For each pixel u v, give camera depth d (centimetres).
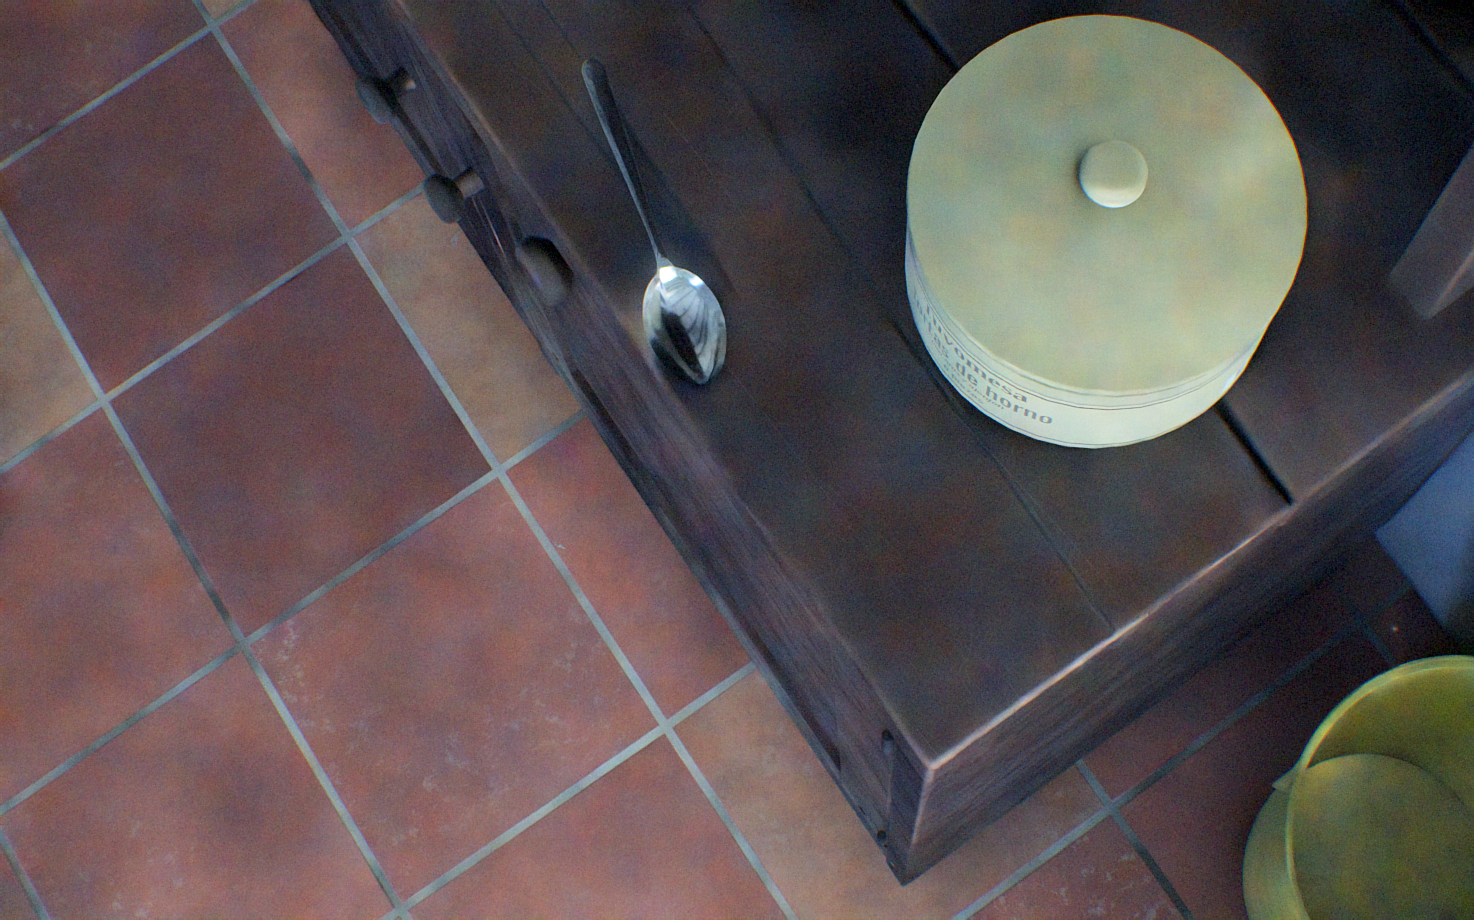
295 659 160.9
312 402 167.0
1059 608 69.2
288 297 169.9
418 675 159.9
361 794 157.4
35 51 178.5
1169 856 152.3
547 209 74.6
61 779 159.2
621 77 76.0
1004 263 65.3
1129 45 67.5
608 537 162.2
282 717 159.6
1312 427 70.4
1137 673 120.3
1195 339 64.4
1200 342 64.4
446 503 163.8
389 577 162.3
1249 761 153.9
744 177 74.5
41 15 179.5
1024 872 152.6
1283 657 156.1
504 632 160.5
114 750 159.6
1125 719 149.0
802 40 76.0
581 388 150.4
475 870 155.2
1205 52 67.3
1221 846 152.2
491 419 165.6
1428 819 151.4
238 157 174.0
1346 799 152.2
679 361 72.1
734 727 157.2
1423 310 70.8
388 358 167.7
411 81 124.5
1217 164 65.8
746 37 76.1
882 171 74.2
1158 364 64.3
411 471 164.8
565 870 154.8
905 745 69.5
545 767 157.2
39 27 179.2
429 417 166.0
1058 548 69.8
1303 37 74.8
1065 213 65.5
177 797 158.2
